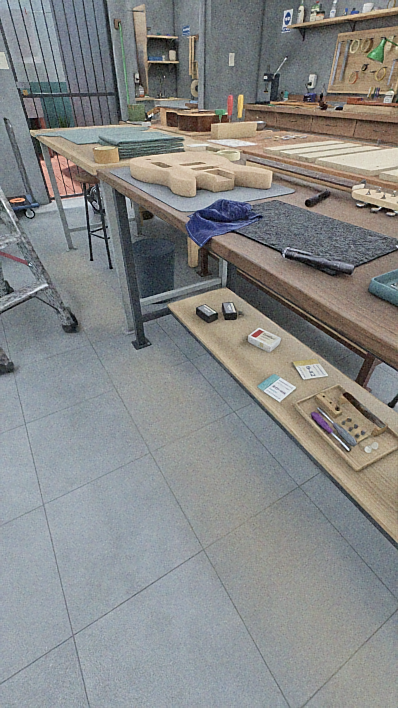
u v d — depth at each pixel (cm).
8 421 138.4
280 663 80.7
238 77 413.3
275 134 203.7
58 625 86.5
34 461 123.8
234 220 76.3
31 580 94.3
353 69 321.3
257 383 129.0
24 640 84.2
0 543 101.9
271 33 387.8
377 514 89.9
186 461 123.6
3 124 325.1
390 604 89.7
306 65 363.8
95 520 107.1
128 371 162.0
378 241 67.0
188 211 83.4
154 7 509.6
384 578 94.4
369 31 298.6
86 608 89.2
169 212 83.7
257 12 384.1
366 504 92.0
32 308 207.3
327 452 105.0
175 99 541.9
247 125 190.1
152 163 110.3
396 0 276.6
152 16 514.4
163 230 314.7
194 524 106.0
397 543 86.4
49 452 126.8
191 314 167.2
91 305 209.9
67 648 82.9
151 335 184.9
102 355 171.5
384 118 252.0
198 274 242.7
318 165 129.0
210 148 156.1
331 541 102.0
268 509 109.7
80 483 117.0
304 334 185.1
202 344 153.0
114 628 85.9
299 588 92.6
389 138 257.6
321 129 304.4
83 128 233.3
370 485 96.4
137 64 538.5
